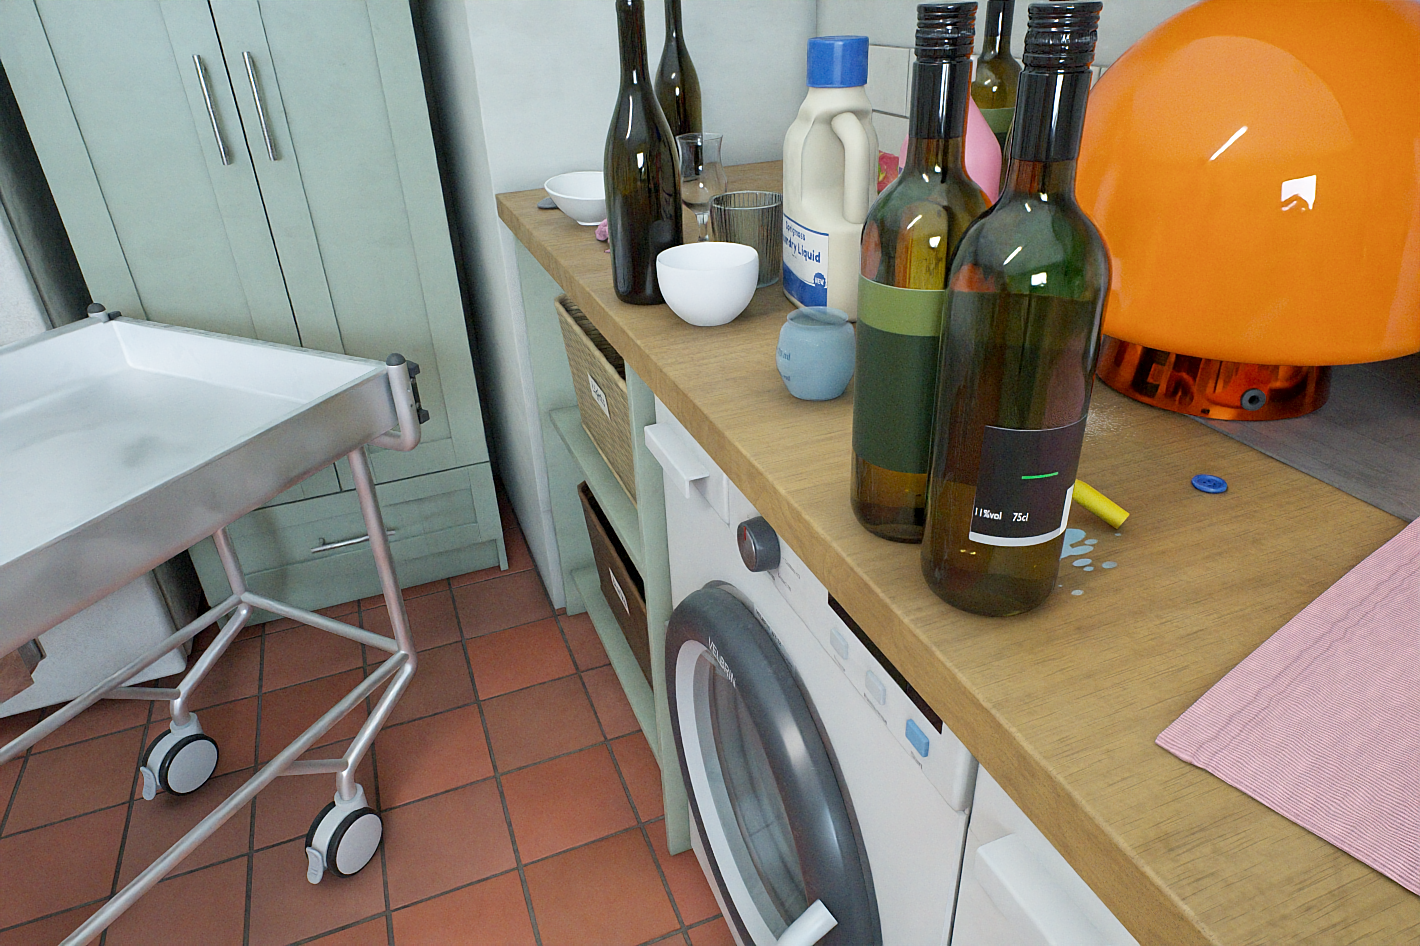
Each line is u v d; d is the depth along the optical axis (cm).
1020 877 49.1
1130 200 61.0
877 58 145.9
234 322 166.7
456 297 178.7
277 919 135.2
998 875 49.5
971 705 44.8
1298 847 35.9
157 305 160.8
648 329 91.5
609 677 178.7
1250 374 66.3
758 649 82.8
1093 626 48.2
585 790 154.2
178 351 138.3
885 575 53.0
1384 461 61.5
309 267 166.5
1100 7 36.6
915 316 48.1
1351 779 38.2
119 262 155.1
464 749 163.6
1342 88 53.9
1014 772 42.5
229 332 167.1
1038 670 45.4
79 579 87.0
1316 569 51.8
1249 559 52.9
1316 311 57.1
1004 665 45.9
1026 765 41.4
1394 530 54.8
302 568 192.0
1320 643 45.7
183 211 155.9
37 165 158.5
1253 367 66.1
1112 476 61.9
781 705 78.8
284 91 153.6
